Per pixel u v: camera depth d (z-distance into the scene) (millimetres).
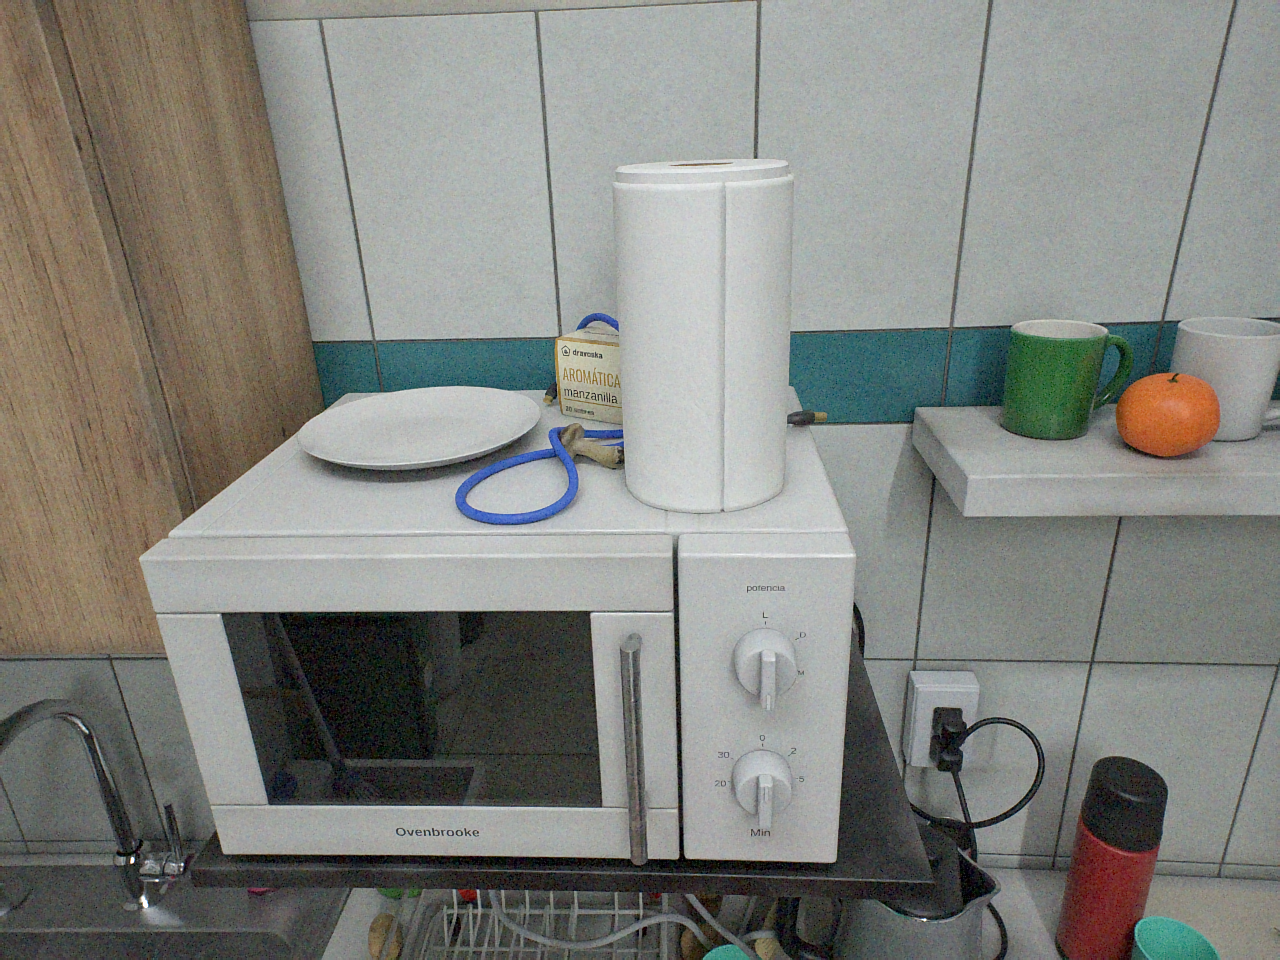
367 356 913
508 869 645
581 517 579
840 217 830
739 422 556
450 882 651
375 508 606
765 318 539
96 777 1055
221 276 738
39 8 548
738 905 1091
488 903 1108
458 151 827
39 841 1220
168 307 664
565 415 784
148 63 649
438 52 795
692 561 531
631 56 786
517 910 1063
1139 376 873
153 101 653
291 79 812
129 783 1168
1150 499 720
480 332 895
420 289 882
